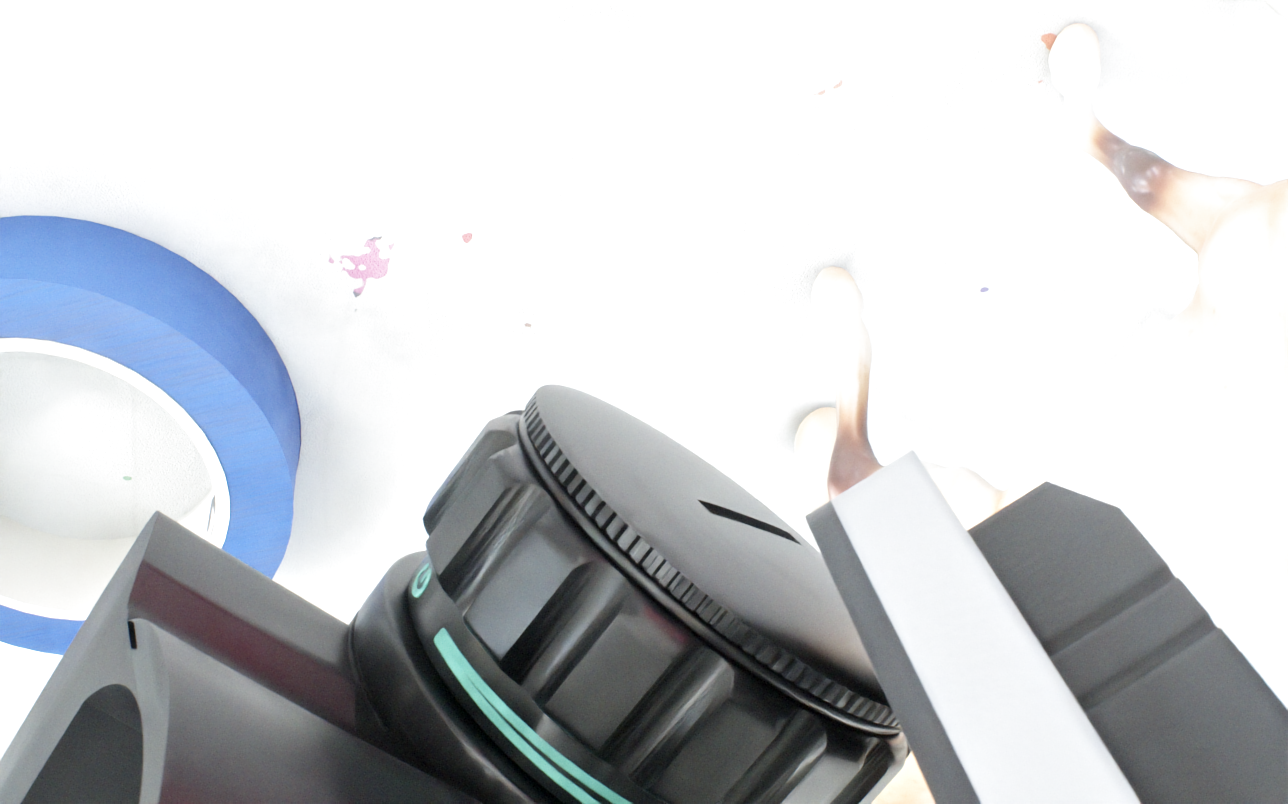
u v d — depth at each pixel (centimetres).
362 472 31.1
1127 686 5.4
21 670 33.9
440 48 24.9
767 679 6.9
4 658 33.5
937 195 28.4
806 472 32.9
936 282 29.8
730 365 30.5
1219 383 19.0
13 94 24.1
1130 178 23.3
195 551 7.7
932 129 27.4
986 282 30.0
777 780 7.1
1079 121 25.2
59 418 28.9
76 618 29.6
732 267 28.9
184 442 29.8
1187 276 30.7
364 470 31.0
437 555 7.6
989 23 26.0
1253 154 28.7
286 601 8.0
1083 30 26.0
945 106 27.1
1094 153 24.9
